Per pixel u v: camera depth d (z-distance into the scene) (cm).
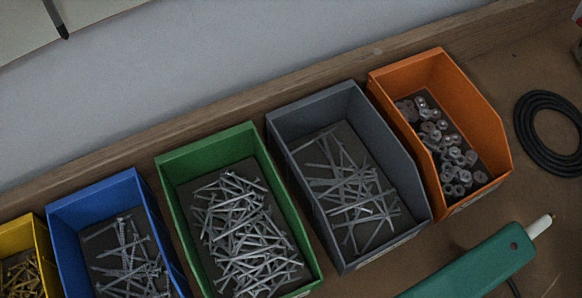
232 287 38.0
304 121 45.8
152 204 39.9
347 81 44.0
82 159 37.0
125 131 40.0
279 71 44.2
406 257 41.2
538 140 48.0
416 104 50.3
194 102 41.7
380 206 43.0
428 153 39.3
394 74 46.8
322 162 46.0
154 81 36.7
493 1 52.7
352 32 44.6
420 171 42.0
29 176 37.6
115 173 38.8
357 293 39.3
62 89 31.8
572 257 40.1
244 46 38.8
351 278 40.1
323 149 46.6
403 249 41.7
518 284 39.0
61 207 36.0
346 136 47.8
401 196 43.9
